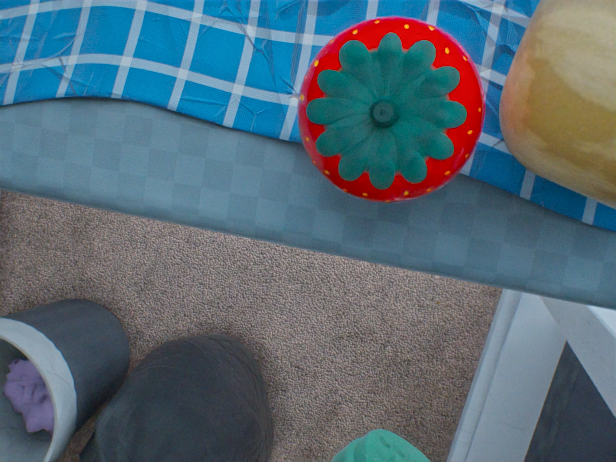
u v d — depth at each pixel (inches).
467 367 46.23
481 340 45.83
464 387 46.44
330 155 8.95
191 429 38.01
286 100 11.47
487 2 10.67
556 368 36.37
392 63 8.56
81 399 42.59
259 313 48.58
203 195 12.01
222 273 48.74
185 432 37.79
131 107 12.06
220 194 11.94
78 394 42.17
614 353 17.50
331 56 8.86
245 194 11.86
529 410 37.07
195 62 11.69
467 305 45.73
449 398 46.72
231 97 11.61
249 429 41.72
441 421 47.02
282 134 11.52
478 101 8.82
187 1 11.61
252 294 48.50
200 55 11.66
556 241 10.98
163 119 11.98
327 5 11.12
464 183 11.14
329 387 48.26
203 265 48.94
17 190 12.93
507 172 10.93
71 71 12.09
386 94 8.67
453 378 46.50
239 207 11.91
